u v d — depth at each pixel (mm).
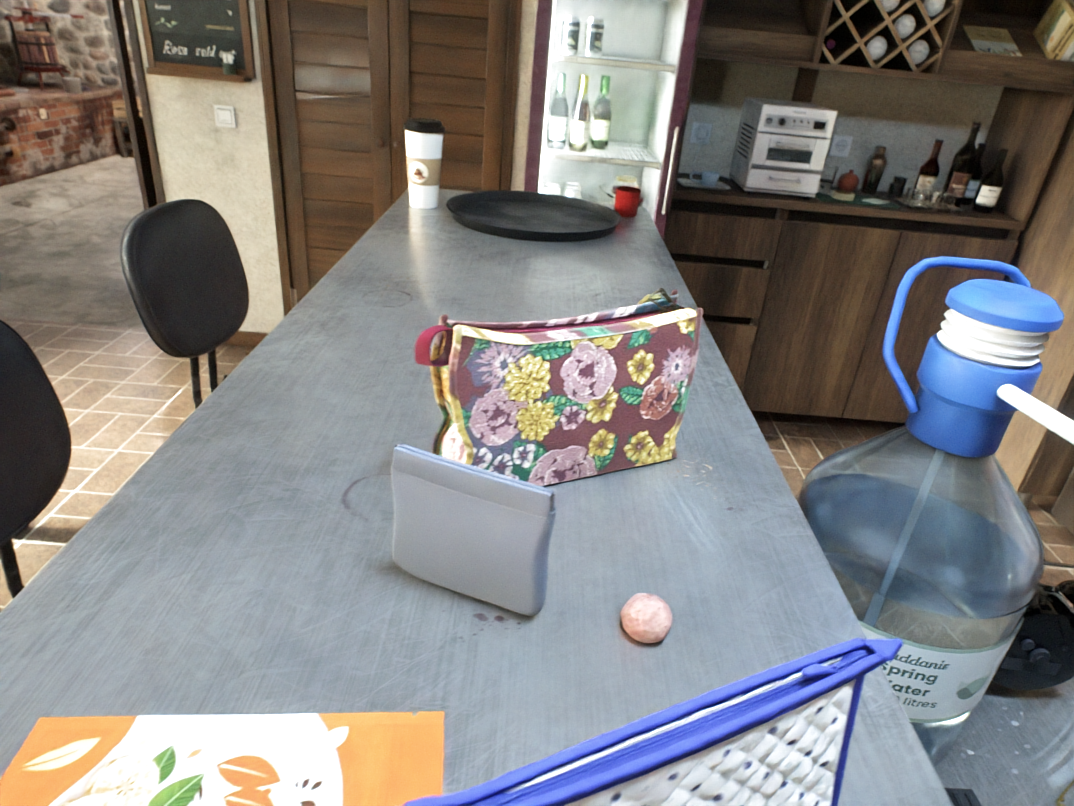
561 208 1551
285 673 411
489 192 1559
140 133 3174
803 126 2628
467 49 2909
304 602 461
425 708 398
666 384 616
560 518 564
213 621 440
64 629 425
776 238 2778
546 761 247
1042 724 734
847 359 3016
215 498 550
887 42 2547
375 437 649
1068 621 704
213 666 411
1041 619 706
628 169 3035
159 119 3040
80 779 343
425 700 402
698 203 2772
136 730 370
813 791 315
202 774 349
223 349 3474
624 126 2954
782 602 499
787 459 2990
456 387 529
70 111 6642
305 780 351
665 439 642
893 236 2766
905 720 418
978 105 2961
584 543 539
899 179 2968
